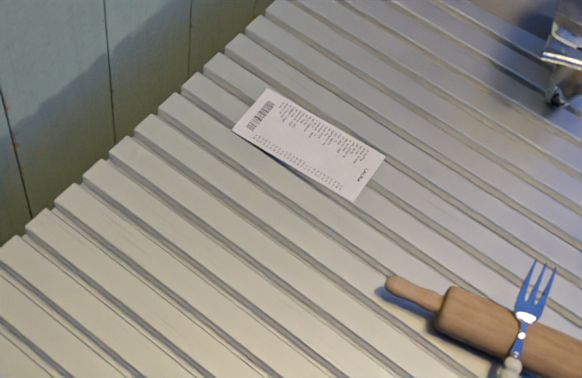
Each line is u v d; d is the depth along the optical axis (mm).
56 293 753
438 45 954
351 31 953
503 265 811
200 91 888
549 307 806
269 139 863
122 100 1079
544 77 942
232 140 859
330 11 967
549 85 912
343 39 946
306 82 908
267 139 863
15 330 734
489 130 896
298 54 928
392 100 906
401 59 938
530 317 734
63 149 1030
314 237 808
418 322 771
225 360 735
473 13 985
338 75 918
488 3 995
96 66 980
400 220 827
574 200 859
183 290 766
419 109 907
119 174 825
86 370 719
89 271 767
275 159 866
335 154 861
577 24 812
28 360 720
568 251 827
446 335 767
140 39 1026
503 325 733
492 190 862
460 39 962
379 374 742
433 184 854
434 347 762
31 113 928
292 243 803
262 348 744
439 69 935
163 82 1145
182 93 896
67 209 799
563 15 815
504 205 848
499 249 820
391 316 774
